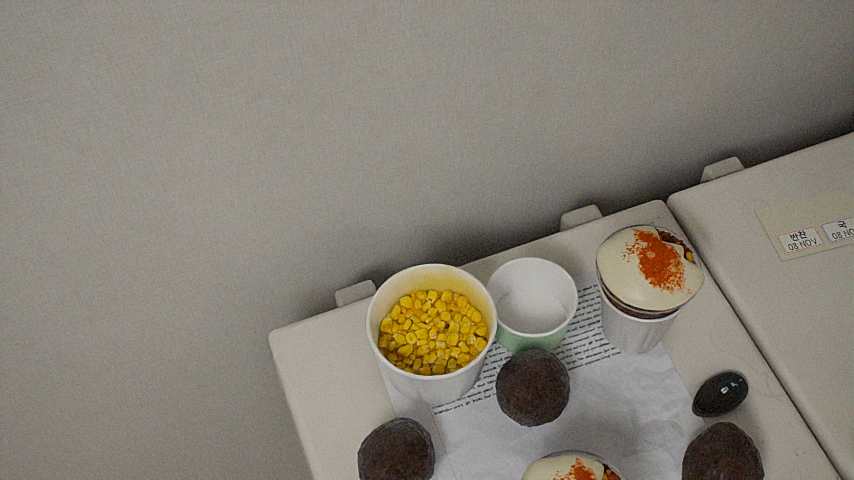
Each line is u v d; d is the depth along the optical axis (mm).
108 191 930
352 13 871
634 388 1004
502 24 950
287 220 1062
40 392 1139
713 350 1026
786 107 1253
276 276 1133
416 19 904
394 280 987
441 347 990
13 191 887
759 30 1108
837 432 974
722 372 1012
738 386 990
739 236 1102
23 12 751
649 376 1010
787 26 1121
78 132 862
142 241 1002
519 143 1107
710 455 885
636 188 1272
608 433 978
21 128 835
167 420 1291
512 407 928
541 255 1094
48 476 1290
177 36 821
